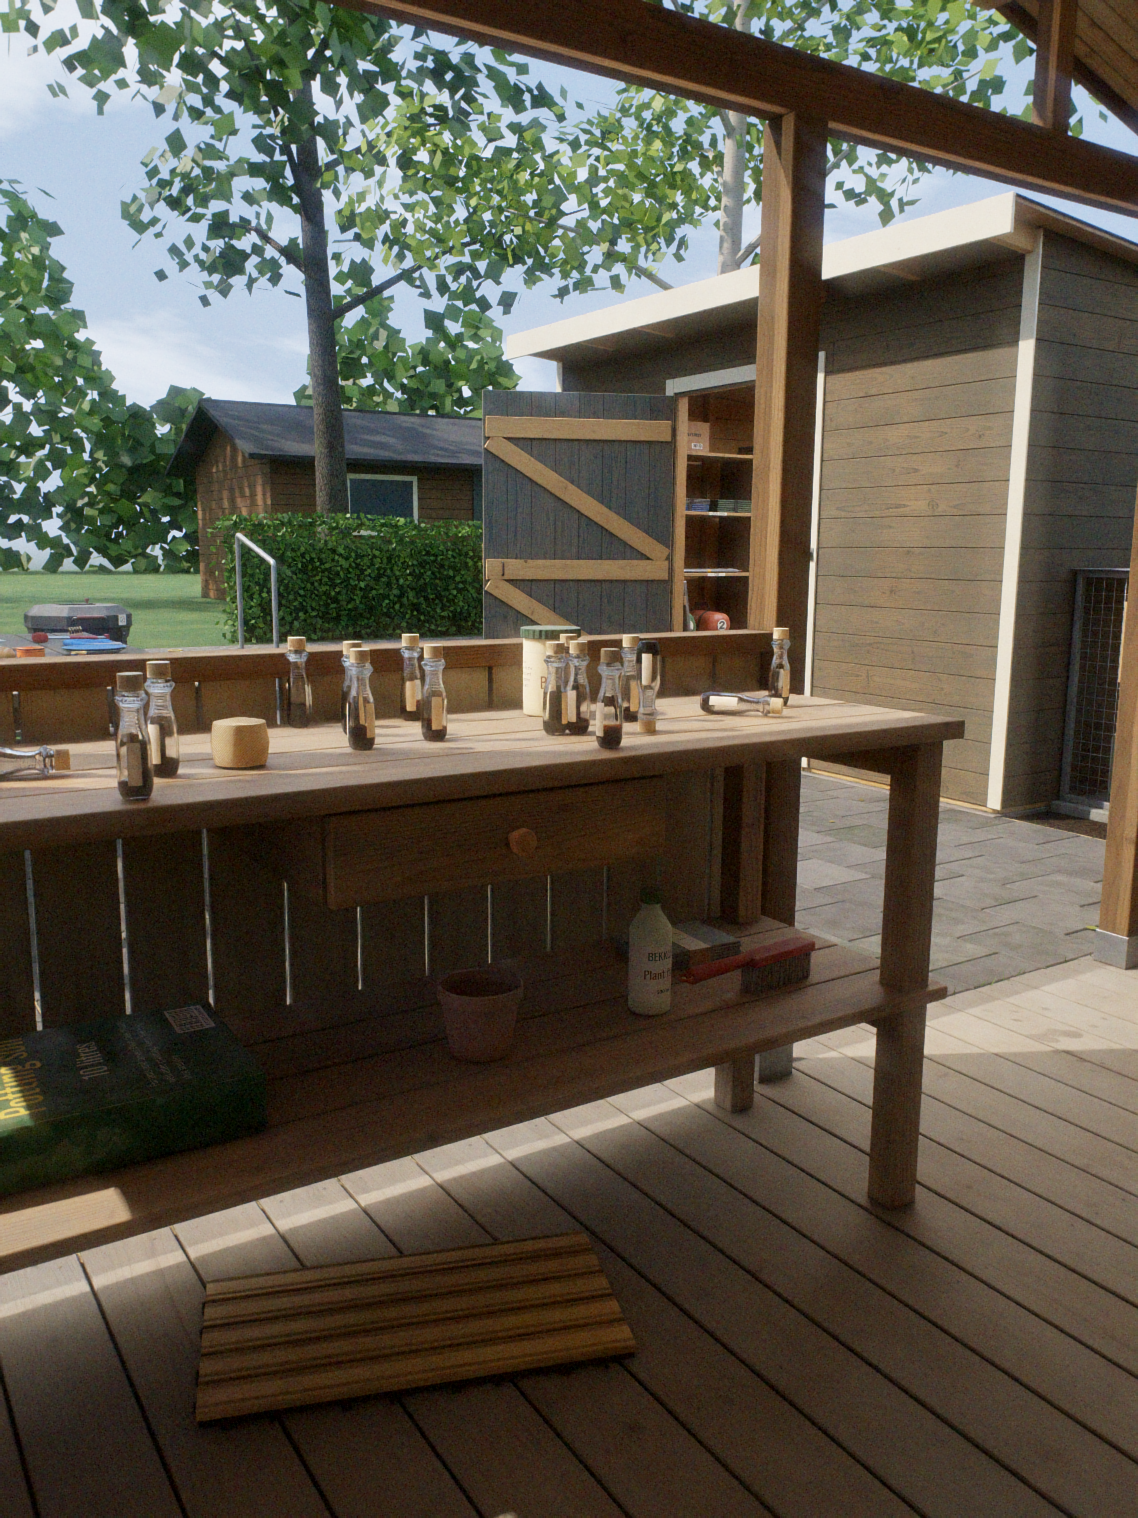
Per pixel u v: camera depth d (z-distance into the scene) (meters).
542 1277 1.828
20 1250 1.252
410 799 1.422
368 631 11.037
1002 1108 2.457
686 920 2.430
